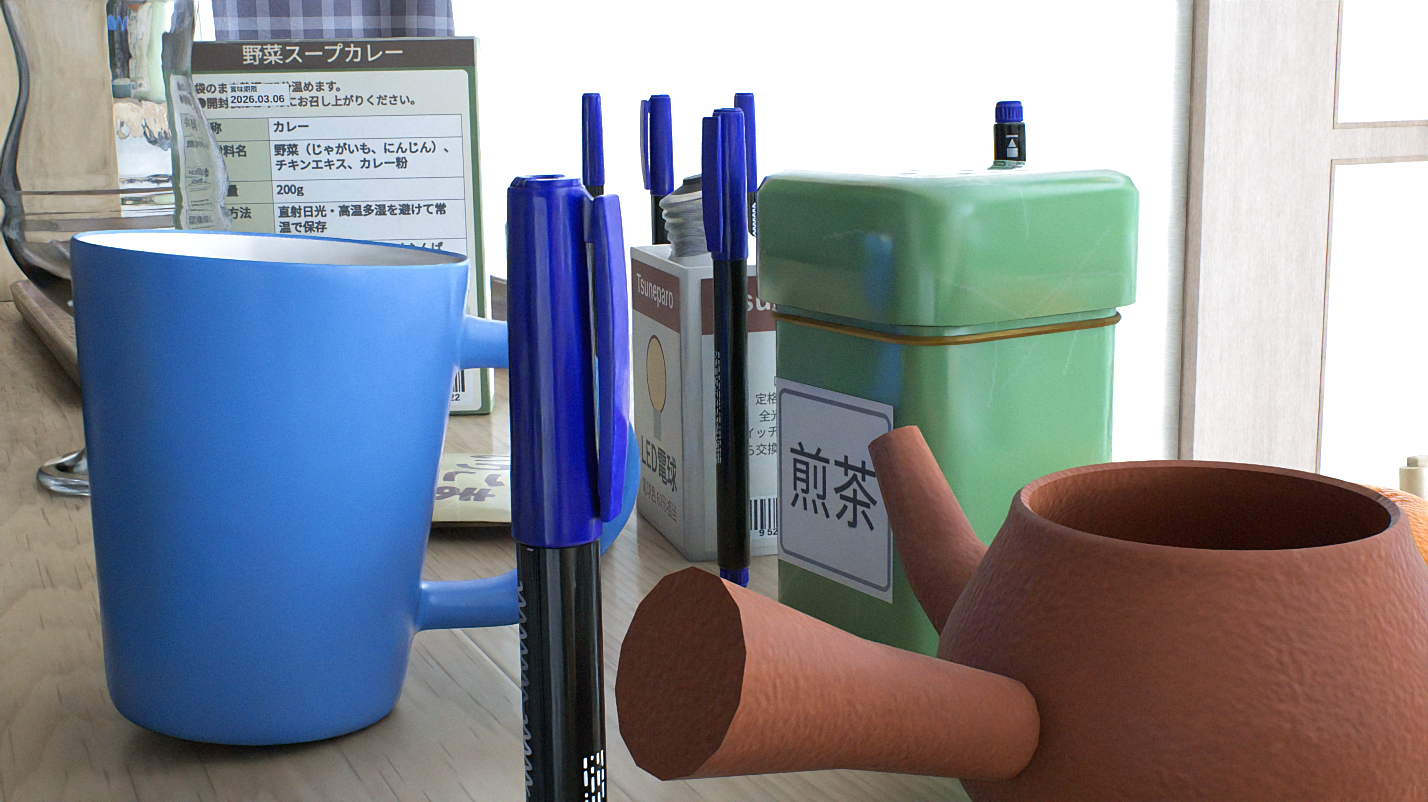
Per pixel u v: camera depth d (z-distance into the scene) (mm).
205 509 372
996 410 424
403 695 430
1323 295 2843
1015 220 412
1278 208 2774
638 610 271
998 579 317
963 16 2530
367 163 753
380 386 378
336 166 752
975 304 410
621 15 2316
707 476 536
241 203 753
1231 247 2748
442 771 383
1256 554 289
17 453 713
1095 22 2626
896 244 408
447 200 757
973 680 288
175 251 432
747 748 252
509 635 475
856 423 434
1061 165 453
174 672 382
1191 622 288
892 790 369
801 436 455
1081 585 299
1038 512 344
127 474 376
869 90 2487
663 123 732
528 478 200
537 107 2290
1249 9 2685
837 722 262
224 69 742
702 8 2362
